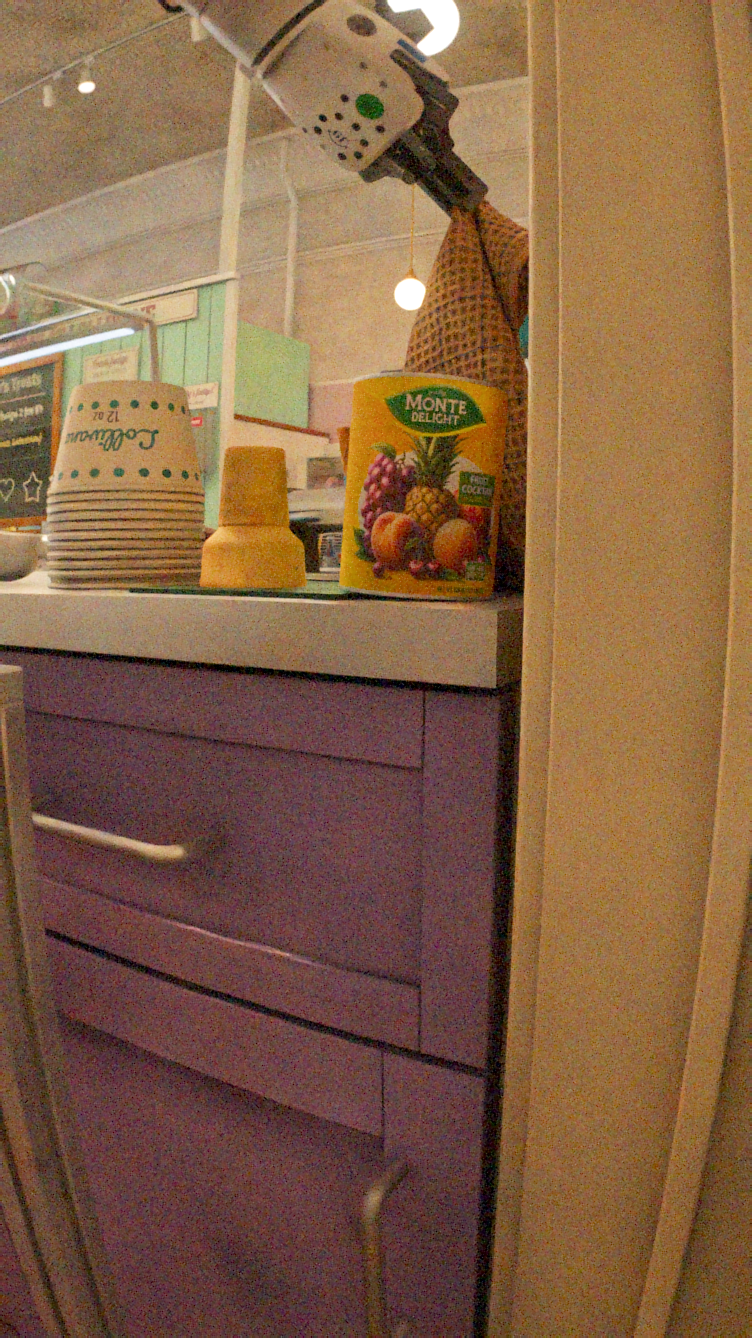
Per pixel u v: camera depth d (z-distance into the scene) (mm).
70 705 467
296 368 4231
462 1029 382
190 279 6187
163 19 3751
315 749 398
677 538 292
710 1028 292
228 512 455
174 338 2638
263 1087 440
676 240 278
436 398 382
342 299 5679
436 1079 392
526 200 5052
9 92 4280
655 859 307
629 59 273
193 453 531
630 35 272
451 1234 401
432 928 382
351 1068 412
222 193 5950
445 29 2336
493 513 411
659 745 302
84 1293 402
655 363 287
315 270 5743
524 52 4258
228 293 2523
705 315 278
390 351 5571
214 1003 447
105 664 451
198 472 538
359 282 5610
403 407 384
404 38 479
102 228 6497
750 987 296
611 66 277
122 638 428
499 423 404
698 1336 317
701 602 291
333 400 4314
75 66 4091
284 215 5803
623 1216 327
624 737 307
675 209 276
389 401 386
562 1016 330
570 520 307
